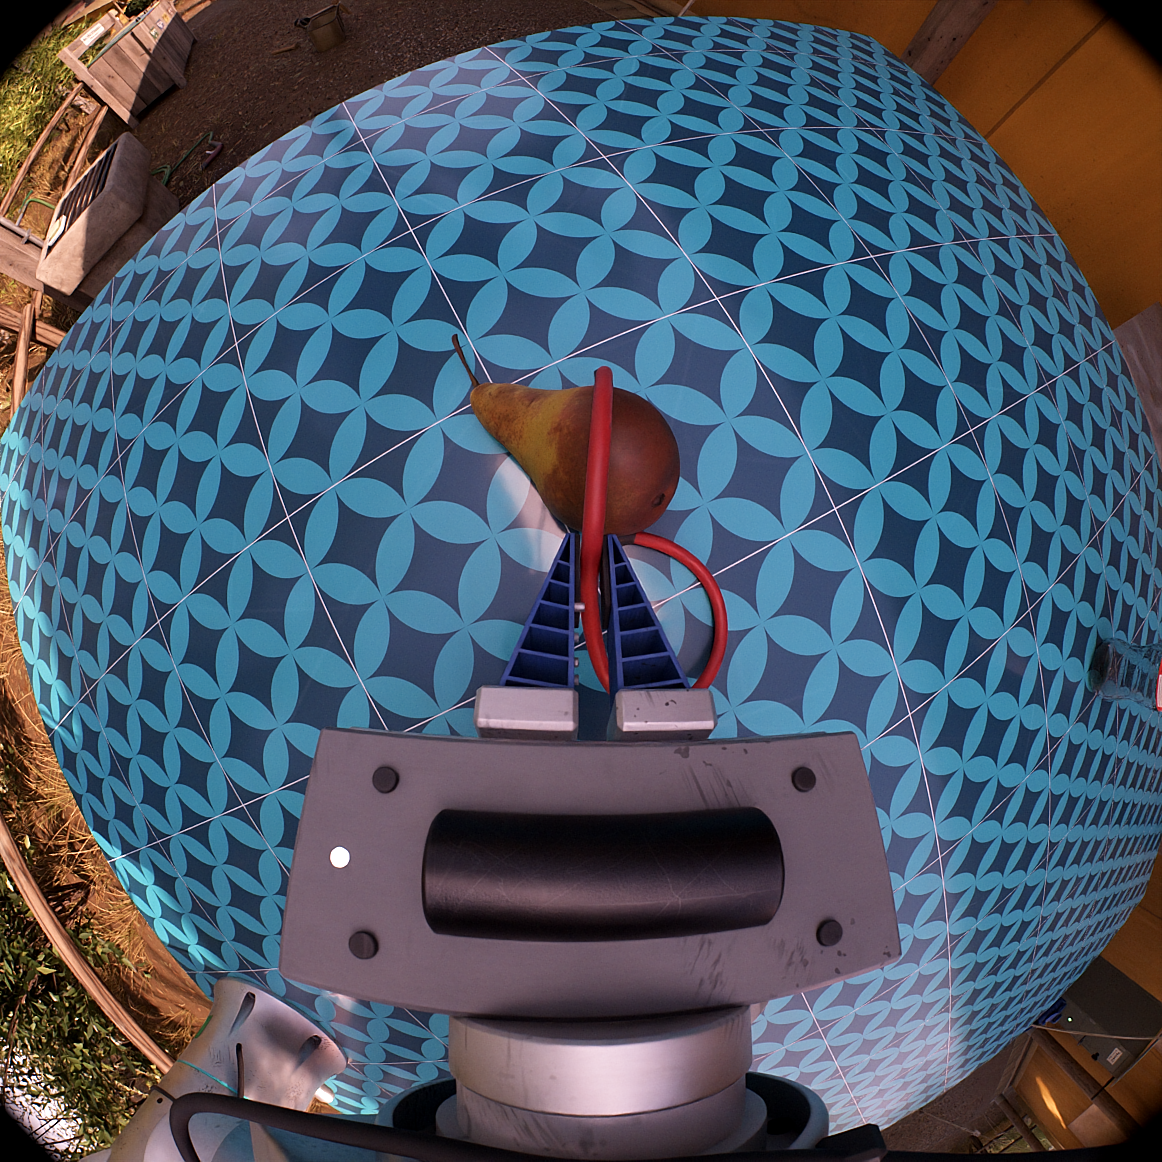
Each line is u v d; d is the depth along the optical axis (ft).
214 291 0.781
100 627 0.805
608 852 0.255
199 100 2.978
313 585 0.812
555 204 0.791
